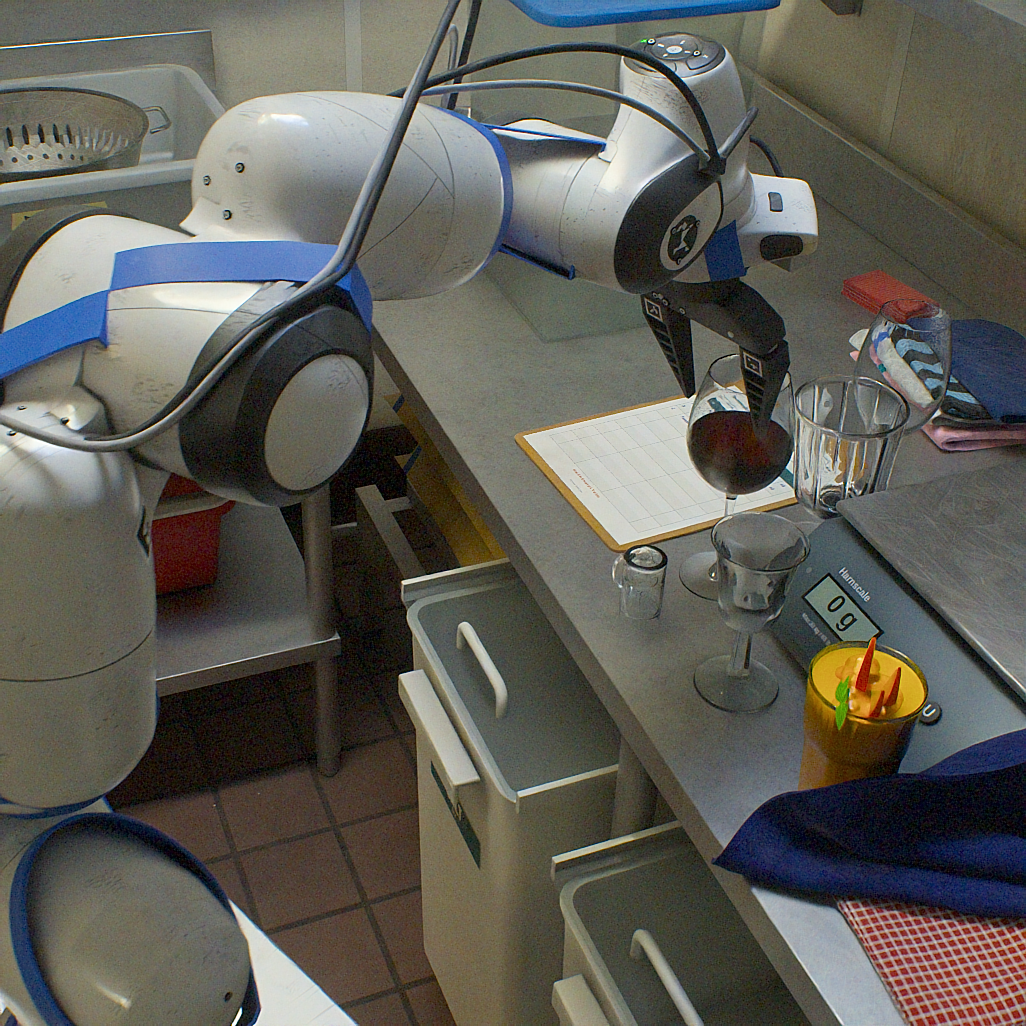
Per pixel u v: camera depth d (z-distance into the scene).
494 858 1.550
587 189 0.971
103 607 0.682
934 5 1.454
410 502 2.579
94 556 0.669
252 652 2.187
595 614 1.354
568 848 1.517
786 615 1.311
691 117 0.974
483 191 0.792
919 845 1.098
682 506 1.492
